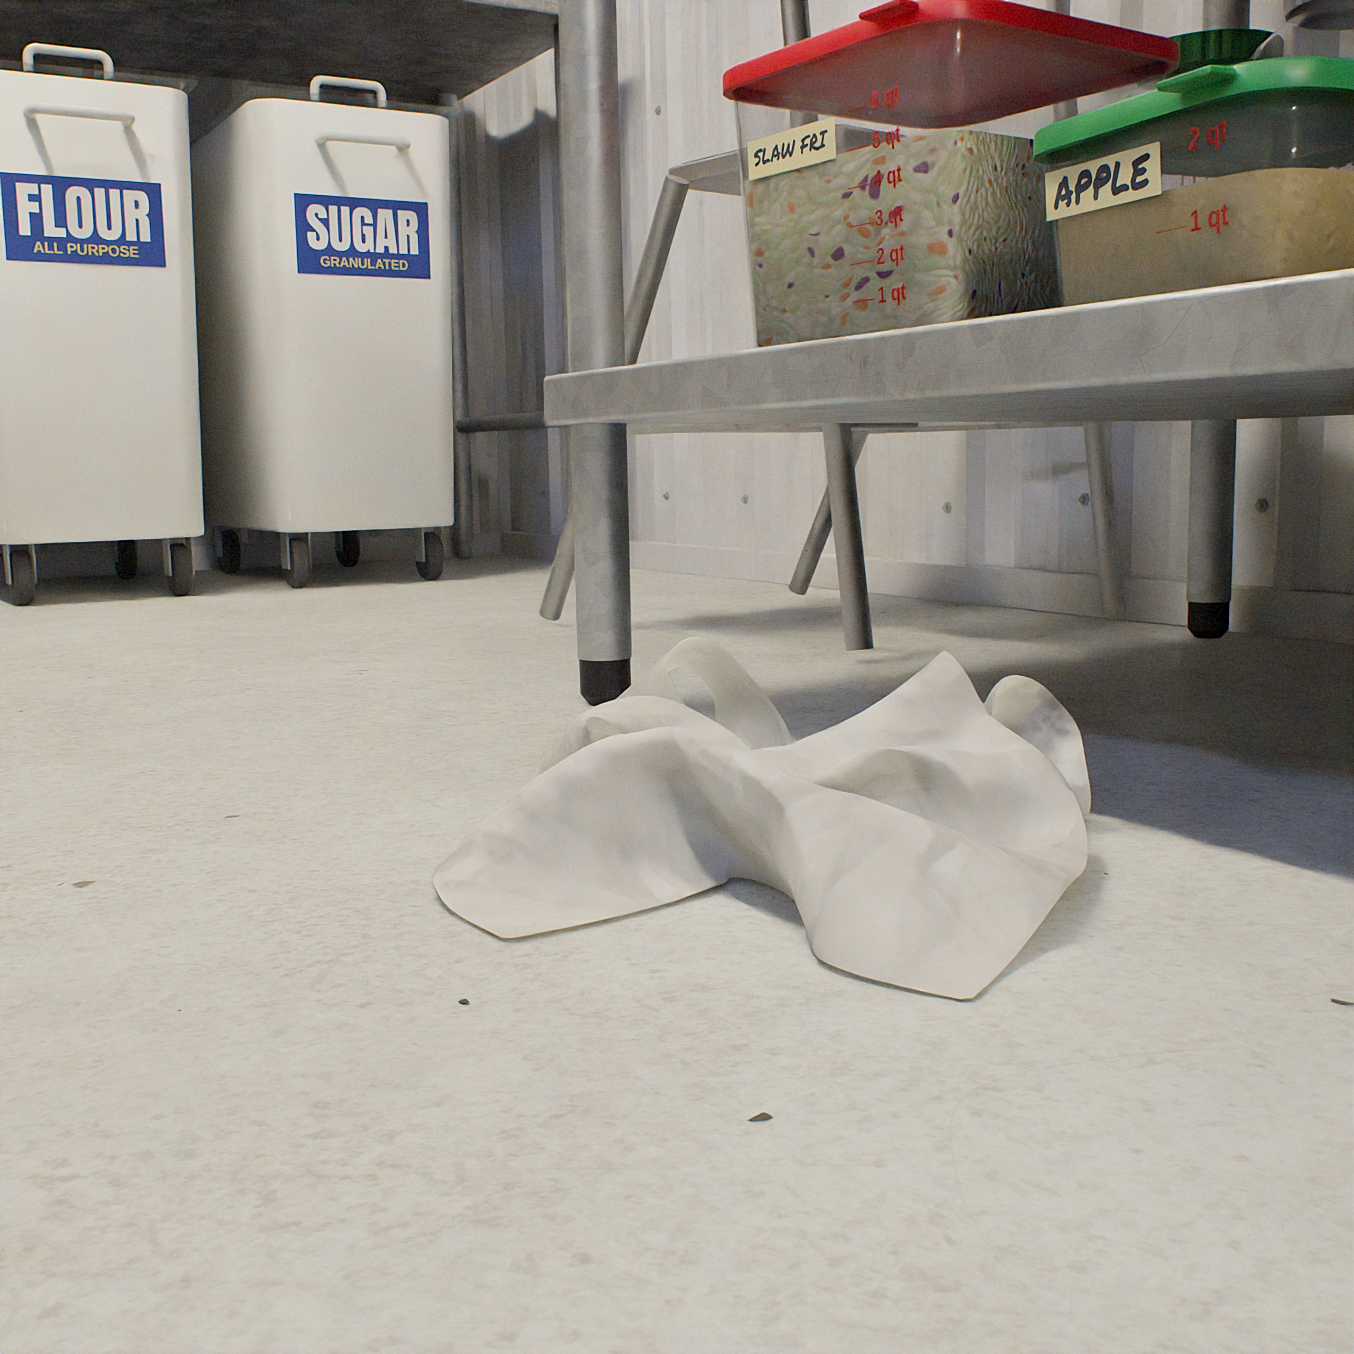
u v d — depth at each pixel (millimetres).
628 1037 468
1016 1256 336
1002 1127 400
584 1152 391
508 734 996
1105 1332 306
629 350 1489
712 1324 312
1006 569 1740
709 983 515
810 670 1267
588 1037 469
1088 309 633
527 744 959
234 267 2237
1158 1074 432
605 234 1049
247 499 2315
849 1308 317
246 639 1582
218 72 2570
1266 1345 301
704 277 2274
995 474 1770
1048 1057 446
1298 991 496
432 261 2223
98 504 2032
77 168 1964
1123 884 623
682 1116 411
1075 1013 481
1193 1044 454
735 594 1991
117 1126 412
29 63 1951
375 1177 379
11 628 1744
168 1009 501
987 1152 386
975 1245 341
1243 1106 410
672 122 2300
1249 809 747
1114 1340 303
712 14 2199
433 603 1950
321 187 2127
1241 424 1465
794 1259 337
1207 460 1397
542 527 2850
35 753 963
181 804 807
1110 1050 450
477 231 2885
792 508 2128
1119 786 805
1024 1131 398
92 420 2014
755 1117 409
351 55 2480
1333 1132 394
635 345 1488
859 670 1261
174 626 1729
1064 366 647
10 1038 478
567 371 2397
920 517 1889
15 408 1965
